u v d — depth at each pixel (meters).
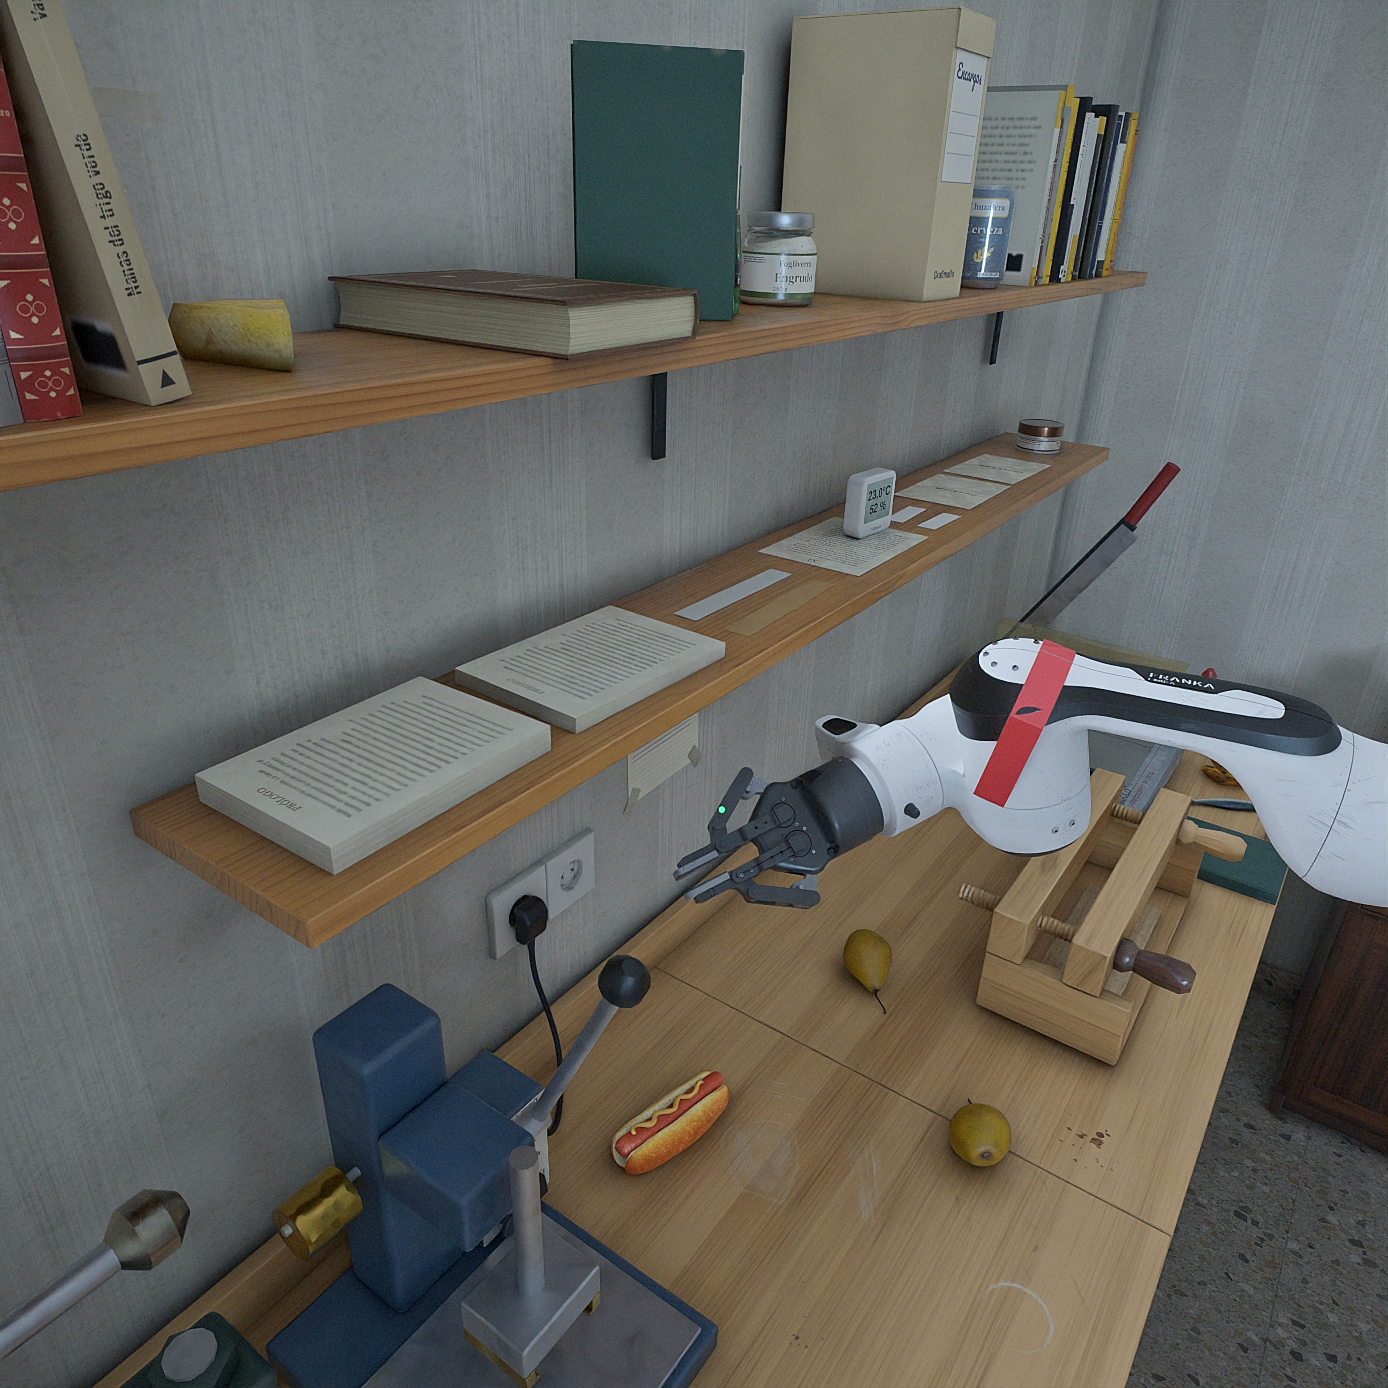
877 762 0.842
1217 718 0.696
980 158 1.319
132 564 0.674
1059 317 2.094
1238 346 2.195
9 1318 0.498
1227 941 1.458
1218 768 1.858
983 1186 1.081
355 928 0.935
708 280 0.839
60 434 0.421
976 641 2.249
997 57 1.521
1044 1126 1.154
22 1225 0.743
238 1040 0.860
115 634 0.678
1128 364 2.332
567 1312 0.809
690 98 0.779
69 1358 0.809
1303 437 2.184
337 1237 0.988
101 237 0.427
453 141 0.786
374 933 0.957
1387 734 2.287
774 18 1.064
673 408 1.109
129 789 0.716
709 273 0.837
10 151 0.393
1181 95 2.101
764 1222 1.035
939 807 0.866
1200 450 2.307
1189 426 2.304
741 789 0.848
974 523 1.404
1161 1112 1.177
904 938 1.441
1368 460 2.131
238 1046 0.861
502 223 0.847
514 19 0.800
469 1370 0.862
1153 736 0.718
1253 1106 2.310
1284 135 2.026
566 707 0.833
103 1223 0.800
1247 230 2.115
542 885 1.139
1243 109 2.050
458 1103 0.835
